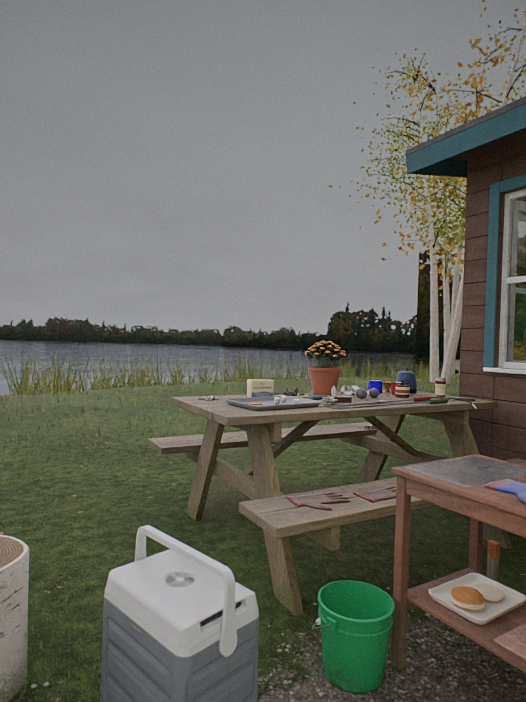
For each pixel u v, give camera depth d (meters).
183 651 1.094
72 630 1.698
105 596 1.333
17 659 1.344
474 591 1.515
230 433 3.183
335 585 1.628
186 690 1.097
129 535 2.531
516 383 2.829
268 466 2.041
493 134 2.662
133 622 1.226
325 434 3.276
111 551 2.335
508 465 1.645
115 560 2.242
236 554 2.345
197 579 1.314
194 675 1.110
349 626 1.417
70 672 1.485
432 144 3.023
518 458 2.809
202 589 1.261
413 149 3.156
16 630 1.337
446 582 1.659
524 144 2.817
